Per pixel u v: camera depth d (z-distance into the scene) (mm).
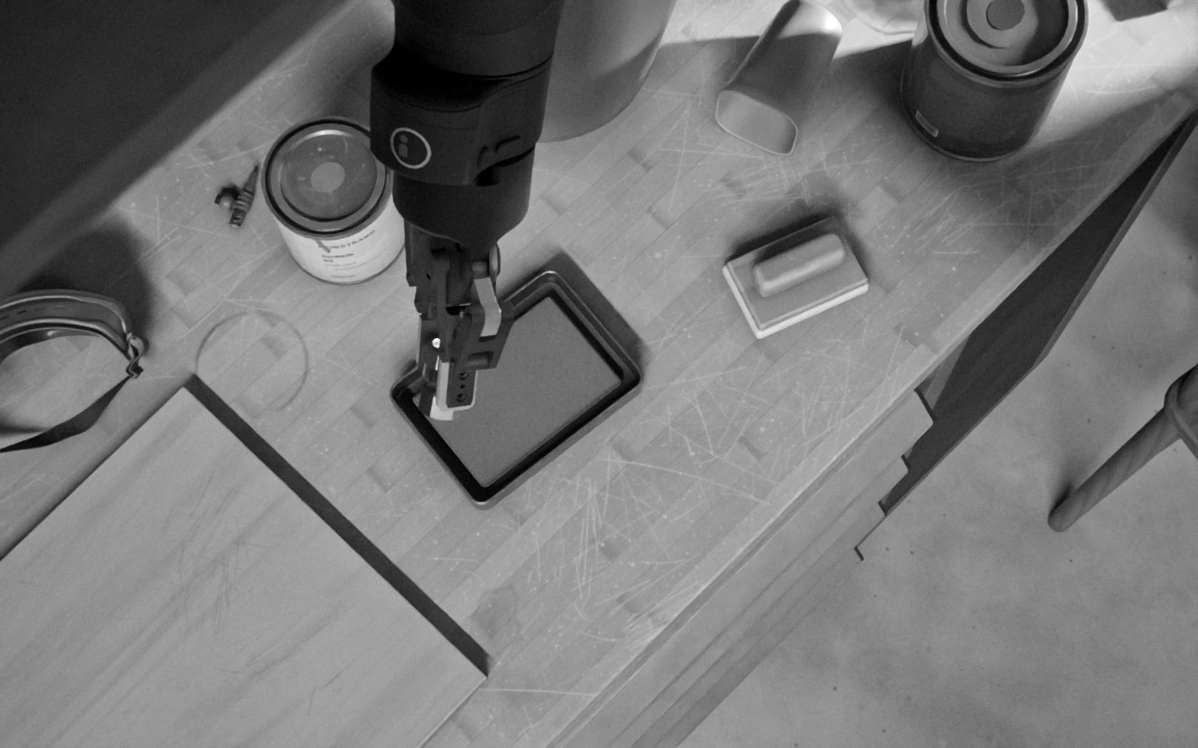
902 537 2334
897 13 1488
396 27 1009
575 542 1372
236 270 1438
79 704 1331
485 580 1365
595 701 1354
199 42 295
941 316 1416
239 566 1357
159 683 1334
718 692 2004
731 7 1494
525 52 995
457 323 1104
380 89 990
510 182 1047
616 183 1453
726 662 1808
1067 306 2063
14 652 1342
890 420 1525
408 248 1154
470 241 1059
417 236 1105
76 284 1438
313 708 1326
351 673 1333
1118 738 2258
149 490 1374
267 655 1338
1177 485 2346
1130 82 1468
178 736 1323
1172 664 2282
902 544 2332
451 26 972
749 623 1653
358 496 1385
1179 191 2459
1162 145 1631
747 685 2286
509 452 1380
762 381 1404
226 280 1436
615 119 1468
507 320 1063
